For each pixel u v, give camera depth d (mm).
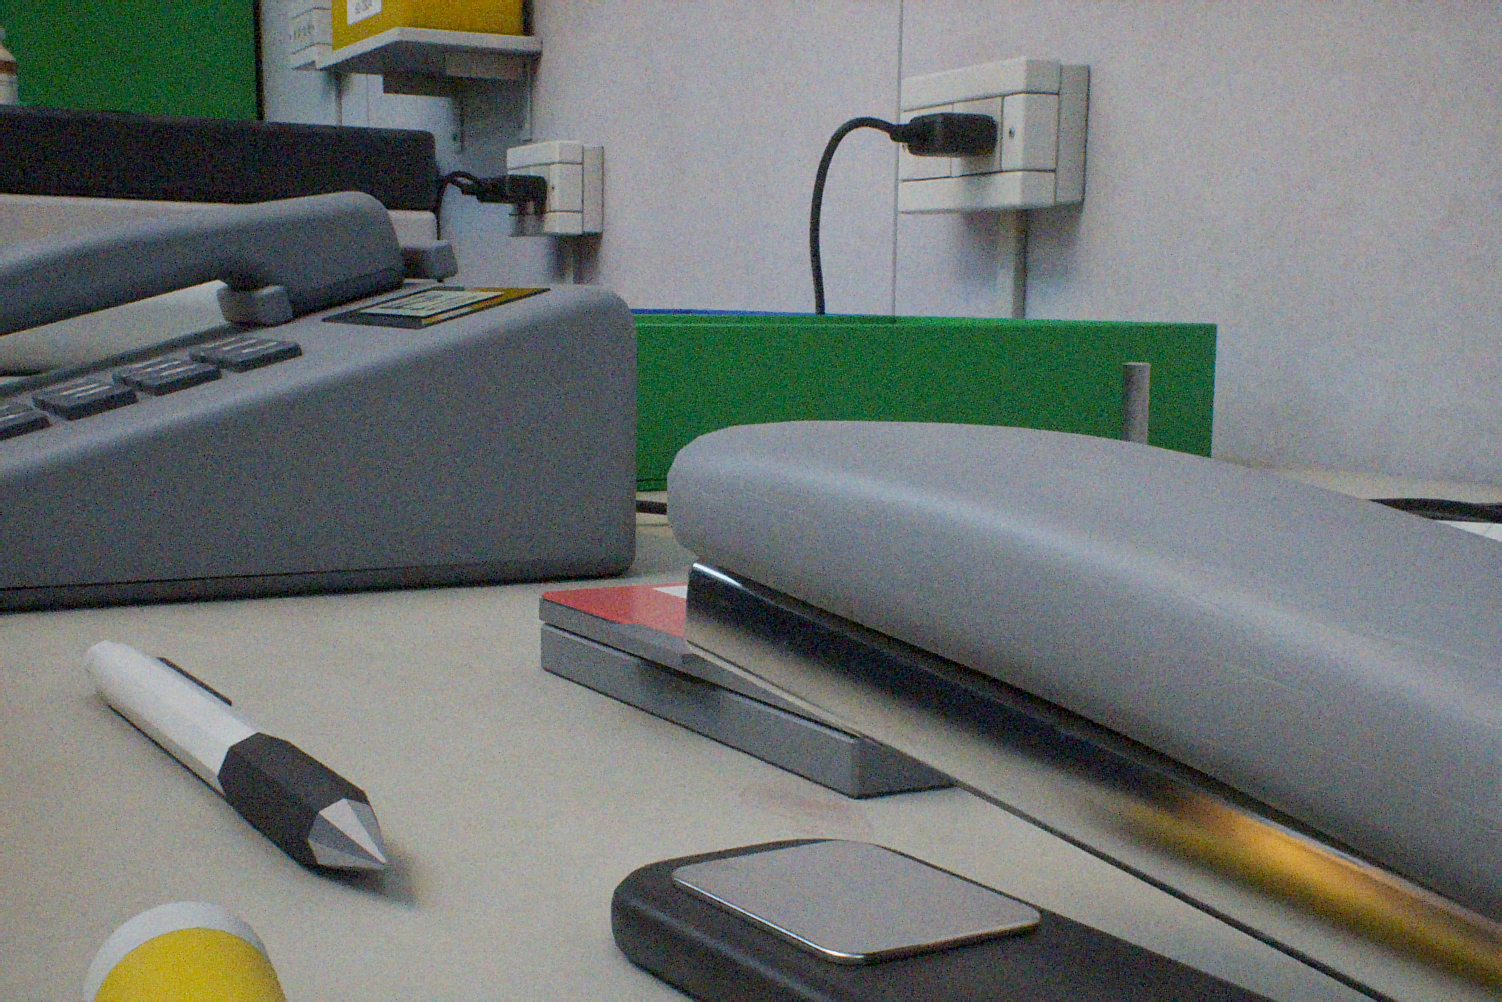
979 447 178
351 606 454
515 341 482
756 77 1342
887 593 174
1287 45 879
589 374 491
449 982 211
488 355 479
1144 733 151
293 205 592
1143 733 151
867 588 177
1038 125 995
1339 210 853
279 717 338
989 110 1016
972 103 1030
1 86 1849
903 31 1168
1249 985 213
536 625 431
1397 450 827
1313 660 137
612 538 498
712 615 214
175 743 296
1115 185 990
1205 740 145
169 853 258
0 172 1427
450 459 478
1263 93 893
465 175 1583
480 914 233
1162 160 957
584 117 1627
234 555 459
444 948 221
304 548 465
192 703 301
